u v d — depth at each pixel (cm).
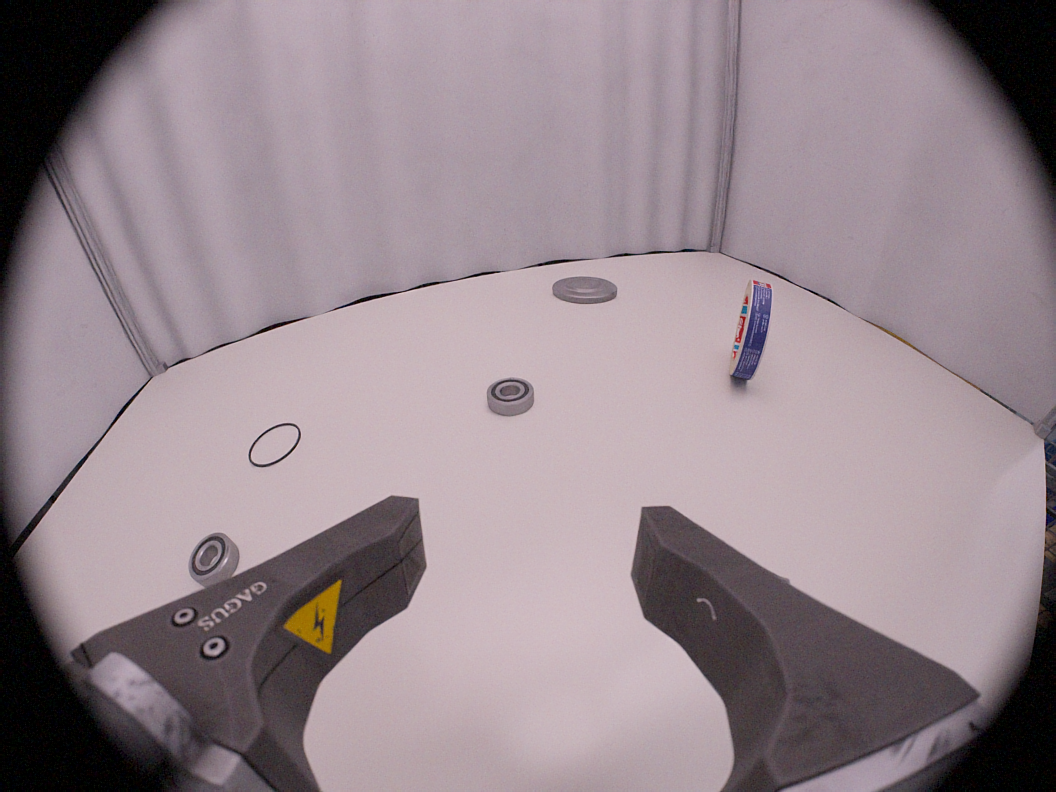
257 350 49.5
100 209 28.5
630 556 22.1
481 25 41.3
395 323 53.0
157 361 46.3
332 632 5.9
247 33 26.9
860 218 50.4
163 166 31.8
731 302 58.0
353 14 32.6
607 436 31.6
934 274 39.8
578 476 28.0
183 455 28.9
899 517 20.8
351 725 12.7
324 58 35.8
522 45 45.9
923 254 40.6
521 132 56.7
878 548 19.1
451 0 36.8
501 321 51.4
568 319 51.3
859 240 52.3
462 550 22.7
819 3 34.1
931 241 38.3
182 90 26.9
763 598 5.5
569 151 63.3
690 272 71.7
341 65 37.7
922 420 30.3
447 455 30.1
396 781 10.6
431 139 51.6
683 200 79.3
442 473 28.4
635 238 81.2
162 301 42.5
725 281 67.9
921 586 15.6
